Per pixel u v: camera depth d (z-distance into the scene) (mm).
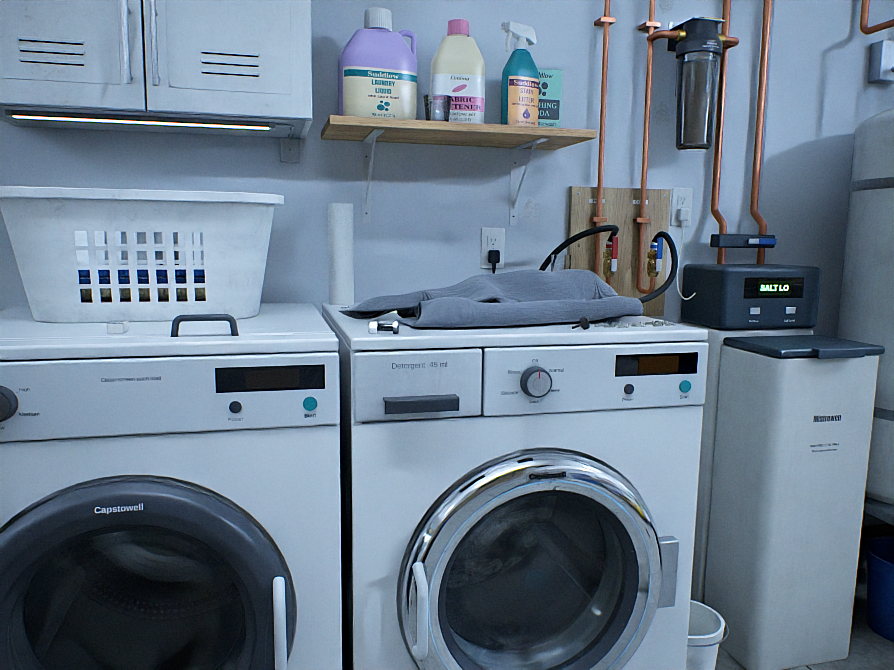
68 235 1289
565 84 1999
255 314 1478
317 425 1203
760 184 2202
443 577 1251
